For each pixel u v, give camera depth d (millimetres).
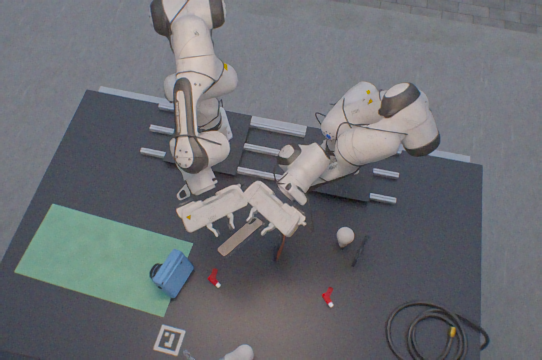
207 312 1768
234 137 2089
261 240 1902
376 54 3350
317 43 3383
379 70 3286
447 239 1927
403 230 1939
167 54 3299
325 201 1988
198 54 1398
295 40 3390
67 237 1884
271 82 3215
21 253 1853
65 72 3202
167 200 1971
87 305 1769
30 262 1834
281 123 2166
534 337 2497
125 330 1732
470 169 2078
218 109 1894
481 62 3339
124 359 1688
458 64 3326
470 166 2084
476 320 1783
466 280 1852
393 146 1406
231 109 3105
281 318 1766
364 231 1932
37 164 2881
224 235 1907
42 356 1685
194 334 1732
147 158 2059
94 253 1857
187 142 1392
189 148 1390
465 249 1909
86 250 1862
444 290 1831
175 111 1404
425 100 1509
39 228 1898
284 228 1529
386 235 1927
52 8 3461
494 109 3159
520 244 2731
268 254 1876
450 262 1883
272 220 1546
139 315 1758
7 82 3151
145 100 2202
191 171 1416
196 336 1729
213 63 1434
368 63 3311
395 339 1744
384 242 1913
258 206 1573
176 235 1902
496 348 2467
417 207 1988
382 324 1767
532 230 2772
